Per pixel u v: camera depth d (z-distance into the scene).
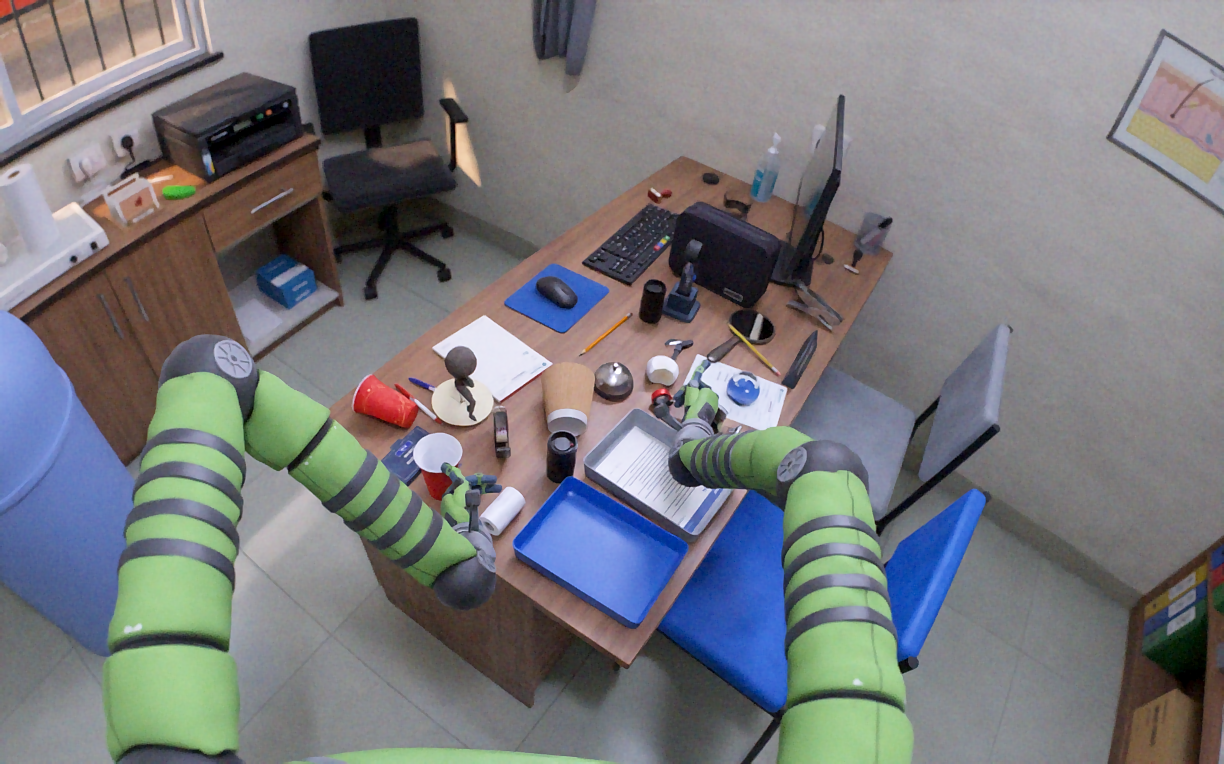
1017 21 1.182
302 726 1.522
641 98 1.949
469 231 2.843
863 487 0.638
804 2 1.461
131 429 1.821
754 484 0.826
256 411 0.588
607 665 1.735
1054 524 2.030
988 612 1.945
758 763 1.603
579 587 1.047
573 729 1.617
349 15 2.110
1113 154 1.237
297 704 1.555
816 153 1.571
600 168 2.233
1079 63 1.153
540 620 1.212
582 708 1.654
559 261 1.563
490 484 1.028
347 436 0.672
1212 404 1.414
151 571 0.413
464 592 0.747
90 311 1.494
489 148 2.456
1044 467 1.928
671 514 1.148
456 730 1.578
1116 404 1.631
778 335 1.486
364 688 1.611
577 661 1.733
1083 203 1.366
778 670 1.305
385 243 2.592
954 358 1.908
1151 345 1.457
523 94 2.186
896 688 0.458
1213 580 1.543
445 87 2.355
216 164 1.656
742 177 1.947
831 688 0.461
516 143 2.364
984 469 2.090
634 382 1.339
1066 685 1.796
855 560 0.551
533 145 2.327
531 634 1.212
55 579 1.193
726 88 1.768
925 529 1.230
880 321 1.993
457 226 2.866
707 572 1.431
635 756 1.589
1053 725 1.708
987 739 1.675
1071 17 1.094
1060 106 1.251
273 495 1.927
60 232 1.428
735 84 1.743
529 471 1.177
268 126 1.791
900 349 2.013
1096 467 1.796
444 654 1.699
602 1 1.771
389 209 2.463
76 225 1.450
